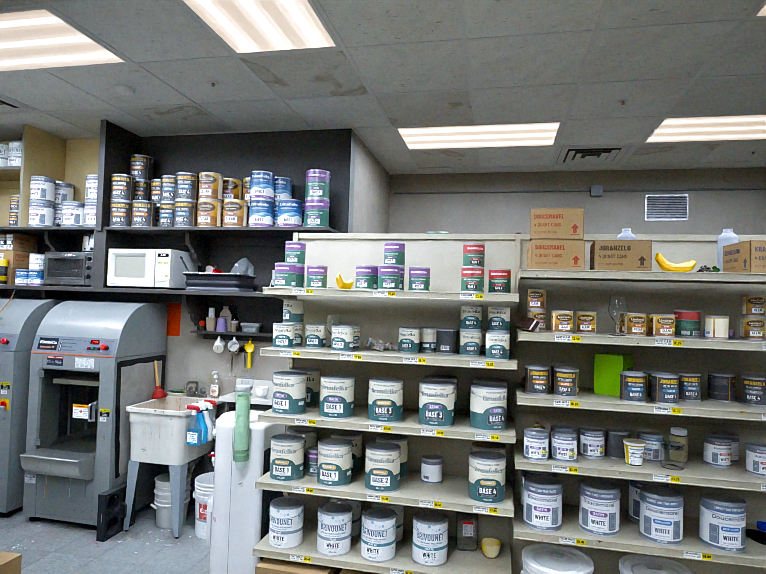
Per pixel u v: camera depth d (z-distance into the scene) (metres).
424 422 2.466
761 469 2.213
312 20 2.478
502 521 2.753
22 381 3.862
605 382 2.455
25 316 3.898
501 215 5.128
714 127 3.726
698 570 2.556
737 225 4.698
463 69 2.943
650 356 2.636
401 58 2.835
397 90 3.262
